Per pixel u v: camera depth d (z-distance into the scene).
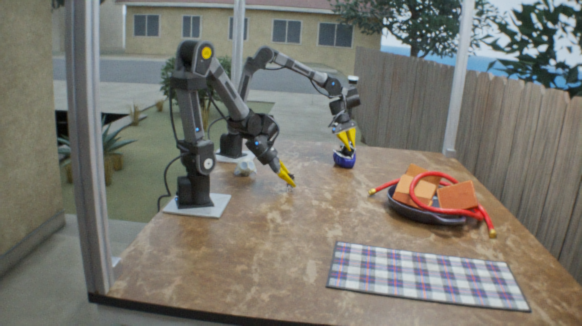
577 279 0.998
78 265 2.208
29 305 1.813
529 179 1.321
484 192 1.425
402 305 0.771
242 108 1.173
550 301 0.786
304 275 0.857
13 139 2.062
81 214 0.684
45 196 2.413
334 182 1.427
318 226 1.087
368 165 1.647
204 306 0.731
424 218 1.124
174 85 1.026
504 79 1.567
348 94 1.576
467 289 0.823
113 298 0.729
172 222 1.047
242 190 1.297
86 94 0.623
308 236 1.029
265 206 1.190
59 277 2.073
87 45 0.603
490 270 0.900
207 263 0.873
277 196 1.269
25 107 2.144
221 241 0.972
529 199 1.310
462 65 1.773
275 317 0.718
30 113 2.197
